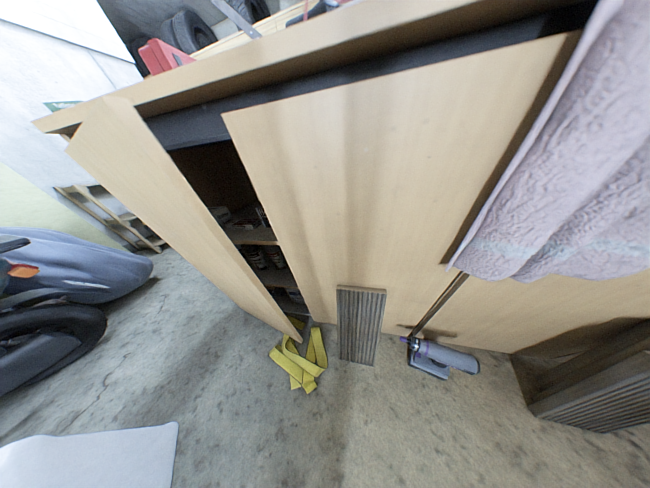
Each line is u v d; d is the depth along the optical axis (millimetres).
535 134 165
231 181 785
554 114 165
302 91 237
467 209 261
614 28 125
